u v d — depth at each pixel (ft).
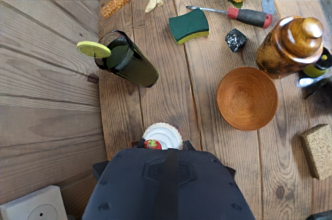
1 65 0.479
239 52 0.905
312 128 0.738
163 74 1.041
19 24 0.556
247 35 0.891
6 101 0.510
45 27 0.733
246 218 0.172
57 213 0.570
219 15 0.942
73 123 0.917
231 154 0.905
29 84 0.621
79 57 1.037
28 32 0.611
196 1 0.989
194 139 0.973
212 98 0.949
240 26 0.904
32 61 0.657
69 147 0.846
